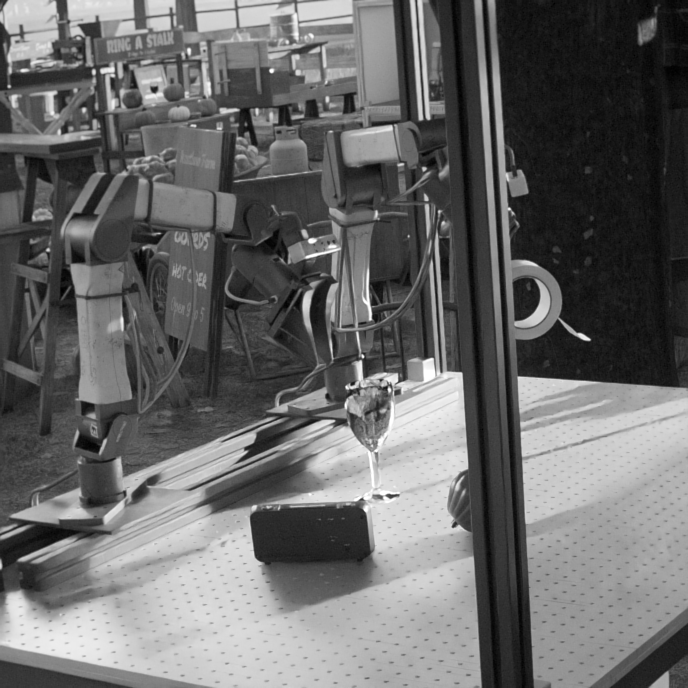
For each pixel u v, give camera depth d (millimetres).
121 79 22222
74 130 19251
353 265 2986
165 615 2287
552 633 2126
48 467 6649
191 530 2625
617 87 4898
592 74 4855
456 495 2487
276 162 14990
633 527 2489
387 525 2581
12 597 2389
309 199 7767
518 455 1785
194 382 7819
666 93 6306
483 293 1722
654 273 5051
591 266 4970
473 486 1784
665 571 2305
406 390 3196
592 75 4856
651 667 2126
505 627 1807
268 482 2811
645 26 4917
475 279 1733
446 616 2208
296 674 2060
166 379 2636
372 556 2451
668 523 2494
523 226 4944
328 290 2694
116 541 2531
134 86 19649
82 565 2464
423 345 3469
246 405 7360
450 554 2435
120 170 16282
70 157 6988
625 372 5051
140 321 7283
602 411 3121
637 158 4963
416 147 2698
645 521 2511
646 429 2985
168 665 2114
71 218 2547
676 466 2762
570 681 1981
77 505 2585
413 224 3409
